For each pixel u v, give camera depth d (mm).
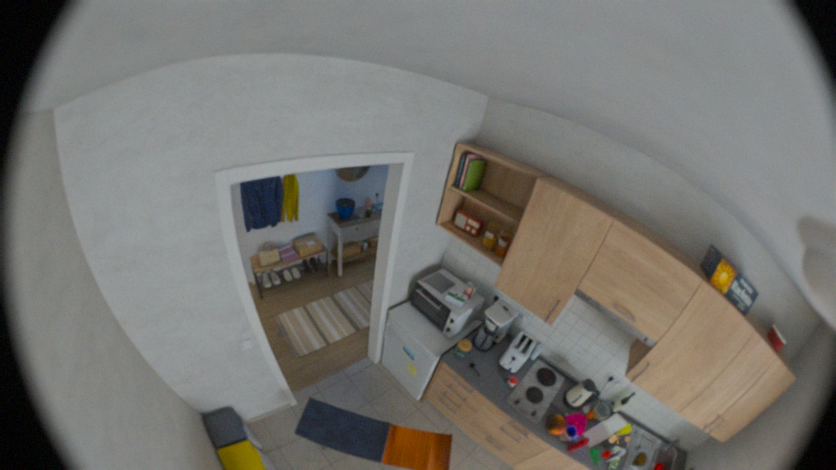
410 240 1818
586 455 977
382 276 1825
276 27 321
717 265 620
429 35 388
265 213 2455
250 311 1081
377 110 1117
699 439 572
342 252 3343
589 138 1234
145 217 508
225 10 160
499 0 178
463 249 2113
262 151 827
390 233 1635
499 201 1704
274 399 1520
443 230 2063
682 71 116
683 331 744
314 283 3158
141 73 253
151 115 383
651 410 1056
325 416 1393
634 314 964
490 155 1472
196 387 901
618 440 1028
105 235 332
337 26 362
